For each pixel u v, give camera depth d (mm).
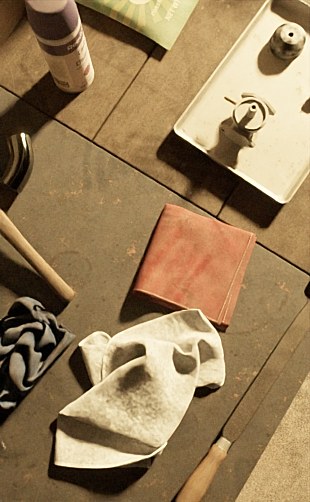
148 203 773
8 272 758
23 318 699
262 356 735
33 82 807
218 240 756
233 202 772
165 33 803
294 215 768
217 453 691
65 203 774
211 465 688
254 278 753
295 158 778
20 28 822
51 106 800
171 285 744
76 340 741
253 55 806
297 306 746
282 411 723
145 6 803
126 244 763
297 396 1592
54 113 798
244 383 729
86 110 798
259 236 763
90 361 722
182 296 742
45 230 768
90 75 787
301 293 749
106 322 745
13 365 672
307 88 796
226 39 815
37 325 703
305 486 1549
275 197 767
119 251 762
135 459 690
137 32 819
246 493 1548
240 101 741
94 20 823
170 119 794
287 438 1572
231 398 726
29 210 773
